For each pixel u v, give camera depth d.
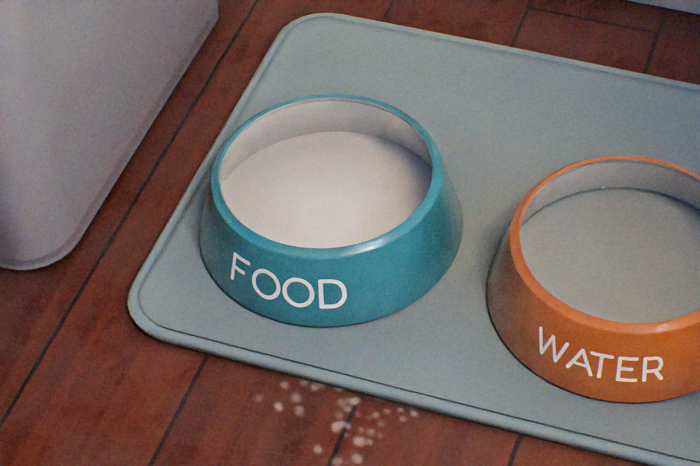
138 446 0.784
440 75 0.952
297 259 0.803
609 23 0.984
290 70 0.961
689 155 0.897
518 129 0.918
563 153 0.903
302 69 0.961
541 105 0.930
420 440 0.779
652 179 0.851
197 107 0.949
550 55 0.955
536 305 0.780
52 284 0.859
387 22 0.993
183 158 0.920
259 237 0.809
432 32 0.974
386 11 1.001
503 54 0.962
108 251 0.873
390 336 0.819
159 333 0.824
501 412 0.783
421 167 0.889
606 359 0.769
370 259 0.806
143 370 0.816
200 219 0.881
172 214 0.882
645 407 0.781
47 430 0.793
